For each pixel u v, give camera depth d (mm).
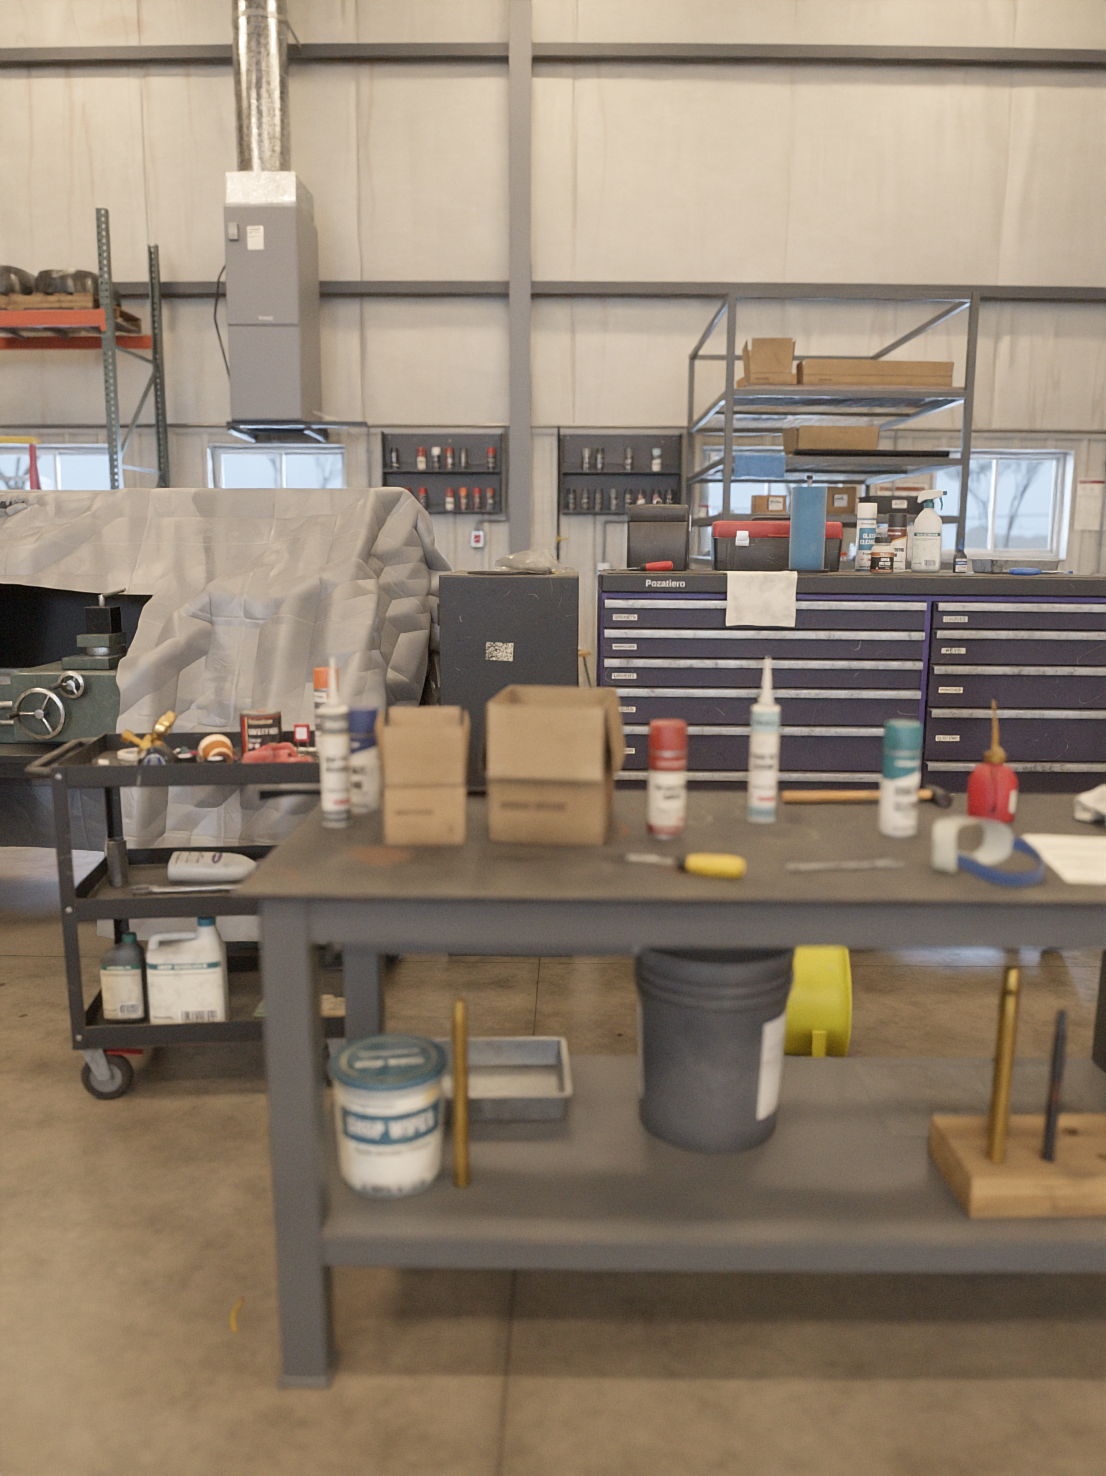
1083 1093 2245
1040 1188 1816
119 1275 2093
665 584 3493
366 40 9209
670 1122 2041
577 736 1868
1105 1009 2339
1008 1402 1789
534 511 9730
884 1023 3241
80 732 3630
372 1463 1666
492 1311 2008
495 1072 2322
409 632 4084
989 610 3479
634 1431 1732
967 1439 1714
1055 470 9770
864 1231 1790
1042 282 9491
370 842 1924
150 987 2740
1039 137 9250
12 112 9312
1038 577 3497
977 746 3583
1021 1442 1706
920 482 9646
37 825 4530
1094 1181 1816
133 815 3545
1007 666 3531
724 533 3834
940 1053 3048
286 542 3933
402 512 4119
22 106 9306
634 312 9565
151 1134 2601
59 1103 2739
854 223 9408
